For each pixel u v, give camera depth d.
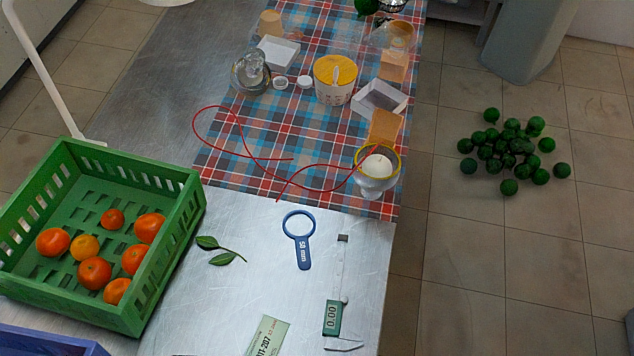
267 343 0.883
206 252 0.986
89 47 2.672
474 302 1.900
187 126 1.181
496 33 2.569
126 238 0.980
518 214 2.148
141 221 0.943
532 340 1.821
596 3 2.712
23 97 2.435
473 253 2.026
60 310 0.870
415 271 1.967
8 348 0.846
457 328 1.836
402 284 1.931
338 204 1.066
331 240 1.014
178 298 0.928
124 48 2.680
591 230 2.115
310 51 1.359
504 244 2.057
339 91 1.190
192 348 0.874
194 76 1.284
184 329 0.894
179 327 0.895
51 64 2.582
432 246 2.037
